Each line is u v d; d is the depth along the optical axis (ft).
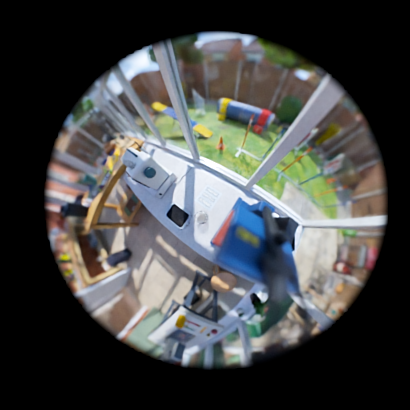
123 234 3.874
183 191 1.851
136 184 1.946
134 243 3.760
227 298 2.142
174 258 3.645
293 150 5.796
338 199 4.380
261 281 0.376
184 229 1.627
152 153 2.265
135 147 2.017
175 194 1.834
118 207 3.576
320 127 4.101
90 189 1.624
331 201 4.343
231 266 0.409
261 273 0.403
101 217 4.138
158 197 1.685
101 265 2.385
